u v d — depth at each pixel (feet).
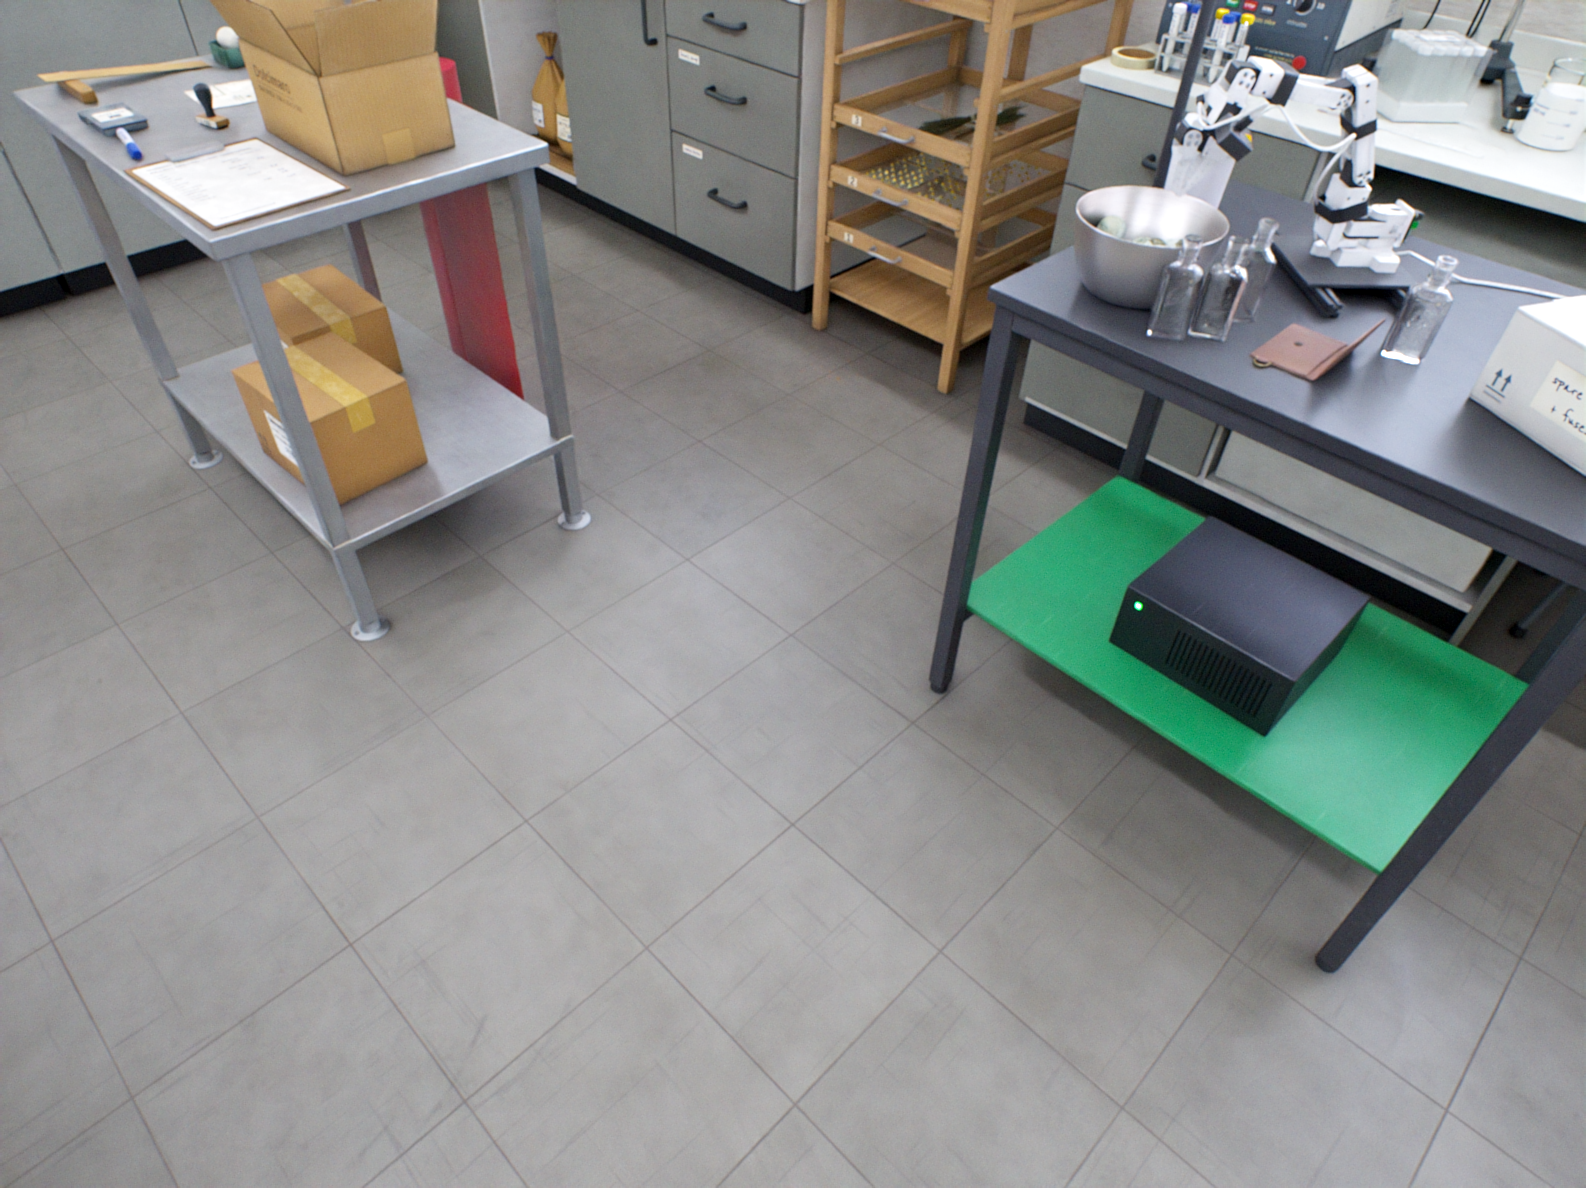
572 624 6.960
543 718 6.346
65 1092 4.663
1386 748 5.355
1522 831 5.883
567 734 6.257
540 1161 4.494
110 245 6.962
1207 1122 4.673
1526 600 7.348
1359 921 4.901
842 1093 4.733
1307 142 4.215
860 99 8.716
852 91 9.116
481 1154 4.510
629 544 7.593
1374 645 5.917
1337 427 3.891
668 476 8.226
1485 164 5.569
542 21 12.012
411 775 6.006
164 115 6.067
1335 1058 4.901
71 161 6.570
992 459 5.324
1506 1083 4.831
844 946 5.271
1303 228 5.260
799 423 8.831
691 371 9.427
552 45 11.752
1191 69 4.698
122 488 7.959
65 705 6.341
